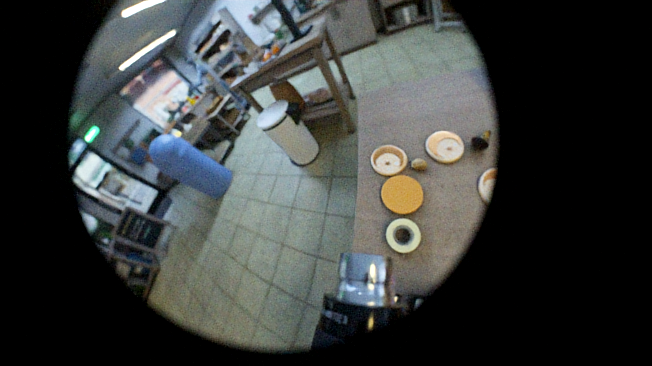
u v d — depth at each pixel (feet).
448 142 0.747
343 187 3.465
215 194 5.978
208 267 4.047
